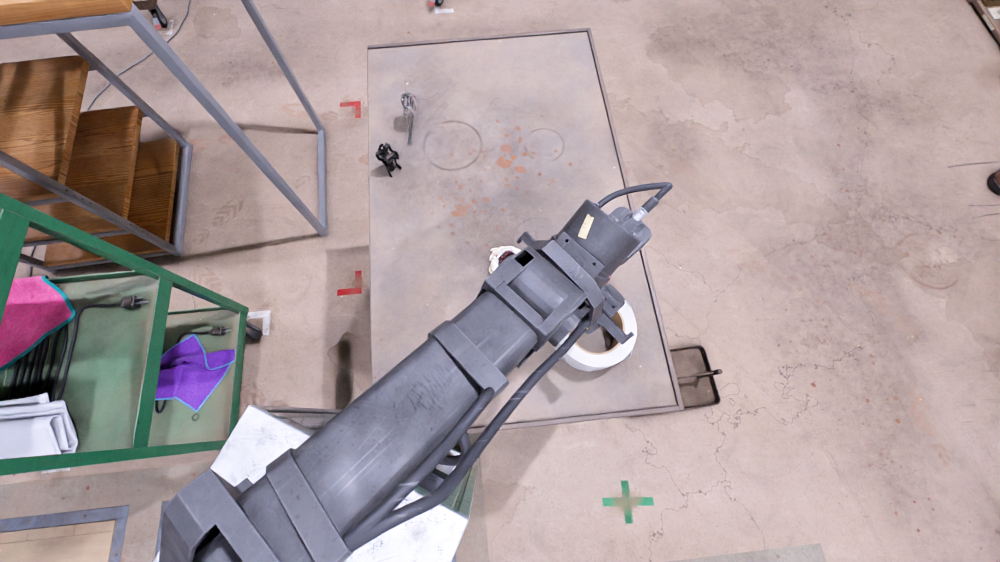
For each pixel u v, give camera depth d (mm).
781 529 1293
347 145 1760
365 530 190
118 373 979
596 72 807
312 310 1526
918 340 1484
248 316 1406
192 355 1335
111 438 932
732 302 1532
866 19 1986
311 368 1457
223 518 186
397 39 1952
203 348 1350
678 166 1722
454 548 527
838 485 1333
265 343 1486
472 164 740
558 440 1379
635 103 1828
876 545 1279
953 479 1338
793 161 1729
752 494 1325
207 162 1734
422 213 708
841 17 1990
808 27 1970
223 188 1693
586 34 839
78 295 1042
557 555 1272
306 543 186
